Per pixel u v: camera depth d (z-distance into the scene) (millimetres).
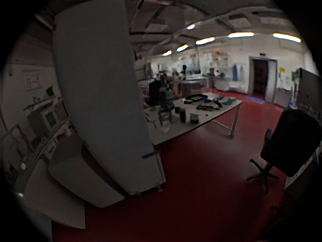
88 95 381
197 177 1051
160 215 690
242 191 663
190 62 6387
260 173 662
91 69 340
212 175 1016
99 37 285
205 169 1127
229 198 666
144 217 675
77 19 168
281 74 1496
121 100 468
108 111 459
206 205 694
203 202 737
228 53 3627
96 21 230
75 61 283
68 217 316
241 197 605
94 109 420
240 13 866
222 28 2784
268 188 474
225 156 1219
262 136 1273
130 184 760
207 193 821
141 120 564
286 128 285
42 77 1236
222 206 616
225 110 1002
